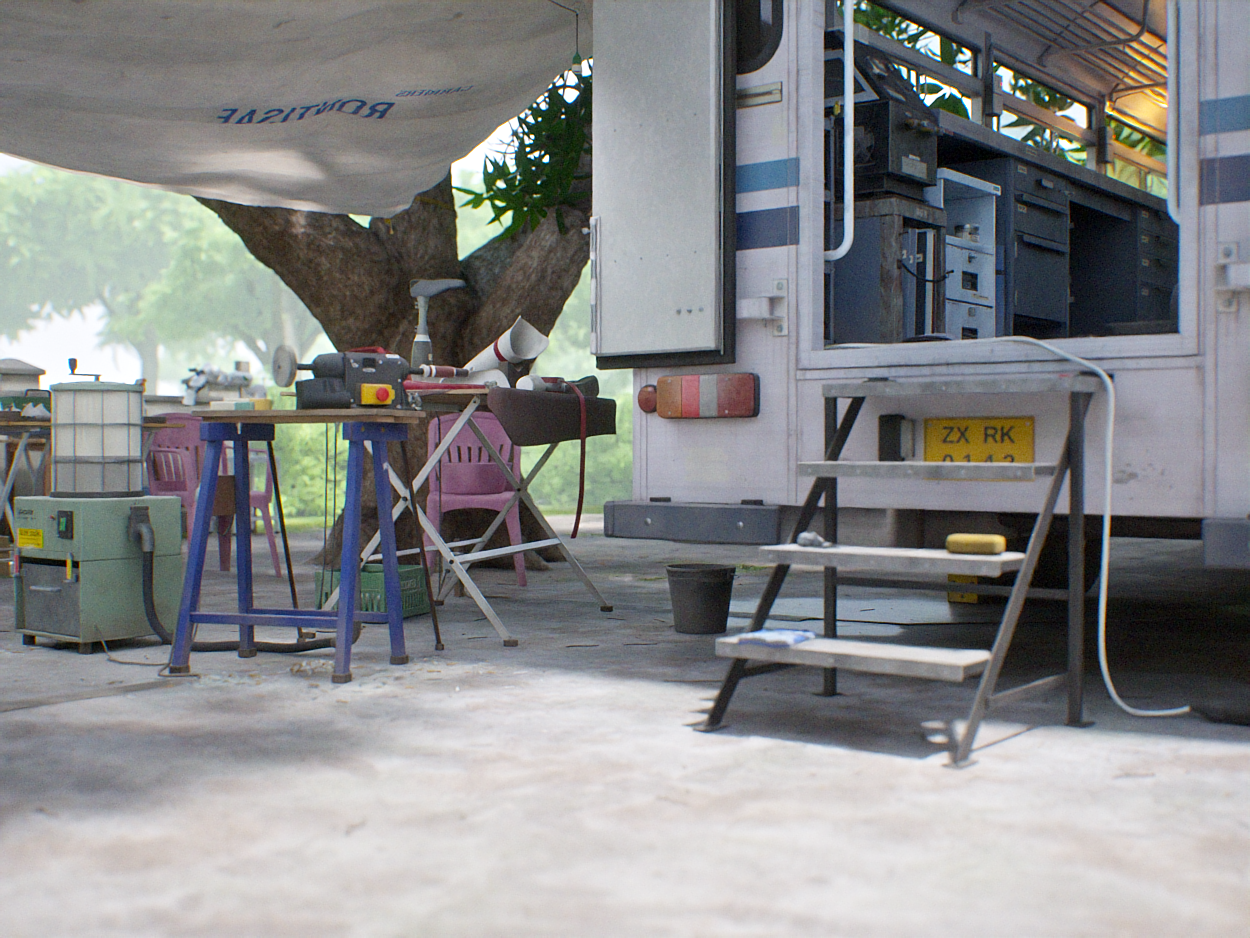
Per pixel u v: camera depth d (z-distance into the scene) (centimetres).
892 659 321.8
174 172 628.9
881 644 342.7
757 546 993.0
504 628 494.8
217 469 444.3
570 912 212.1
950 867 234.7
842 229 477.5
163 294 2909.8
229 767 307.5
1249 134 348.3
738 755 320.7
